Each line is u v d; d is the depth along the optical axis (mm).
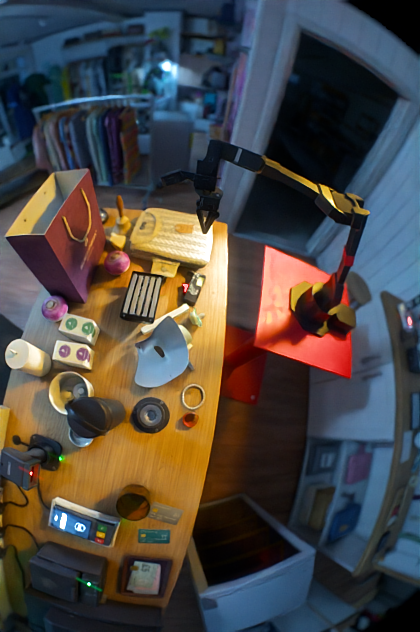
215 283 660
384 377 657
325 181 2846
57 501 379
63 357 485
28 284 1715
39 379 533
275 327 608
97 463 456
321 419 1086
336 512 622
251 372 1448
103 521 366
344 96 1607
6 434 464
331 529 559
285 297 650
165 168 2107
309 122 3413
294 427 1292
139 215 776
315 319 590
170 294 641
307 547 370
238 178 1389
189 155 1935
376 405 663
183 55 1554
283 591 246
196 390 536
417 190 471
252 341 1045
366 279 1158
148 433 492
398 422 483
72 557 293
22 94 1631
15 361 427
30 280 1732
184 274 670
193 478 446
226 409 1361
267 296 649
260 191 2355
